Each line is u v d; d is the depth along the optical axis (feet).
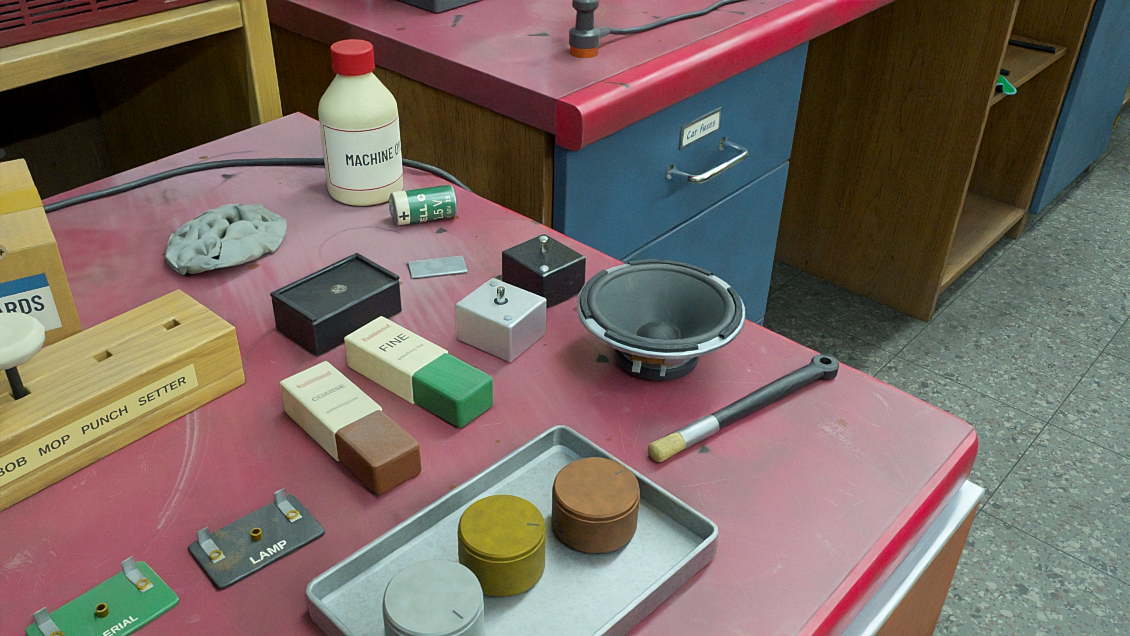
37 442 1.714
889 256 6.895
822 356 2.084
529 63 3.045
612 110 2.883
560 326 2.206
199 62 3.243
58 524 1.697
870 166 6.706
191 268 2.292
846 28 6.412
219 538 1.667
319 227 2.535
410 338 2.029
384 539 1.613
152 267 2.364
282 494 1.728
